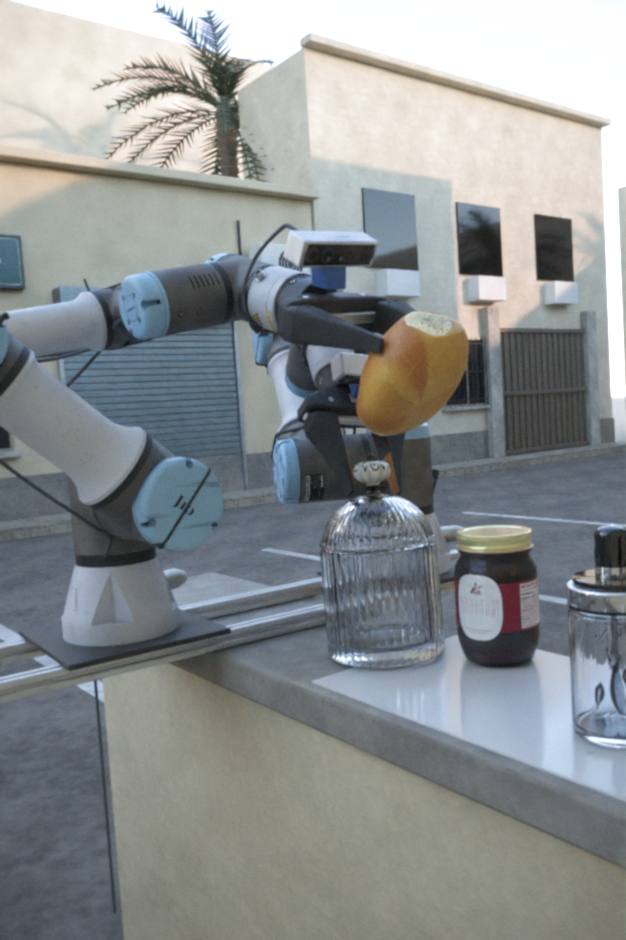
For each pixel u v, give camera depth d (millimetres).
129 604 860
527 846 590
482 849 627
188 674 995
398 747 664
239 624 929
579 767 559
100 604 858
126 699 1156
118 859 1239
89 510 844
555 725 633
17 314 798
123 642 854
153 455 761
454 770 615
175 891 1085
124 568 869
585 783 536
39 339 804
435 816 665
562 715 652
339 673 791
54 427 713
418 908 693
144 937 1186
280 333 717
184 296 774
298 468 1063
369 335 655
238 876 942
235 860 944
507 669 771
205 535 780
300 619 961
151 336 779
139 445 753
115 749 1207
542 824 552
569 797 533
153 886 1142
